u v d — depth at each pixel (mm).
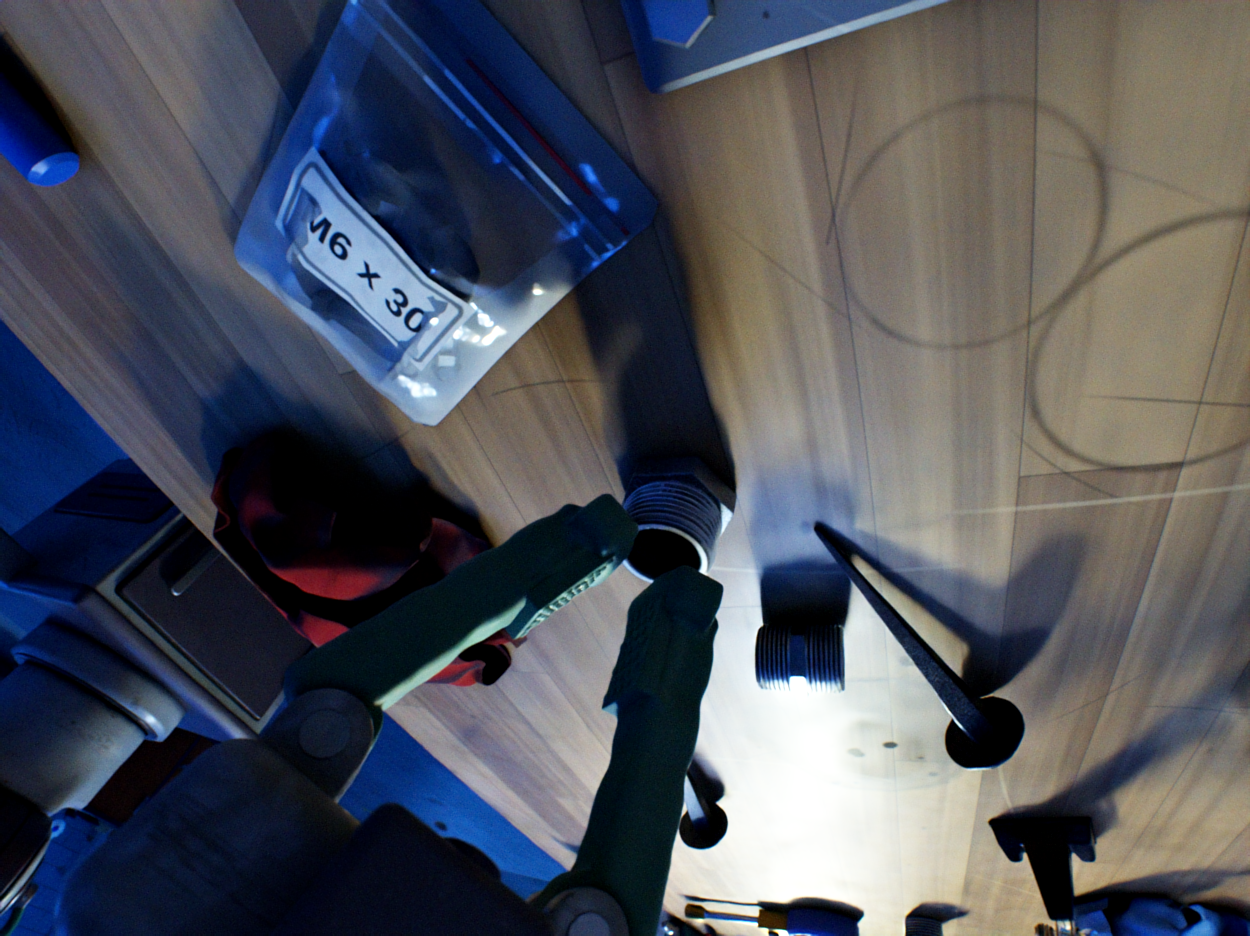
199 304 200
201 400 236
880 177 125
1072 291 129
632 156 135
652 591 165
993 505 174
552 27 120
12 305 228
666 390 177
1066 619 197
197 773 81
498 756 423
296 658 484
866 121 118
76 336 230
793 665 212
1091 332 134
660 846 121
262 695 449
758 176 131
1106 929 334
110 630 339
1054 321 134
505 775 450
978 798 297
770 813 373
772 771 329
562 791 441
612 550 157
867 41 109
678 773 134
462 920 69
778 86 118
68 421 1953
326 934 62
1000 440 159
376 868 68
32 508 2573
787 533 203
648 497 182
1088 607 191
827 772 315
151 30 139
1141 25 96
